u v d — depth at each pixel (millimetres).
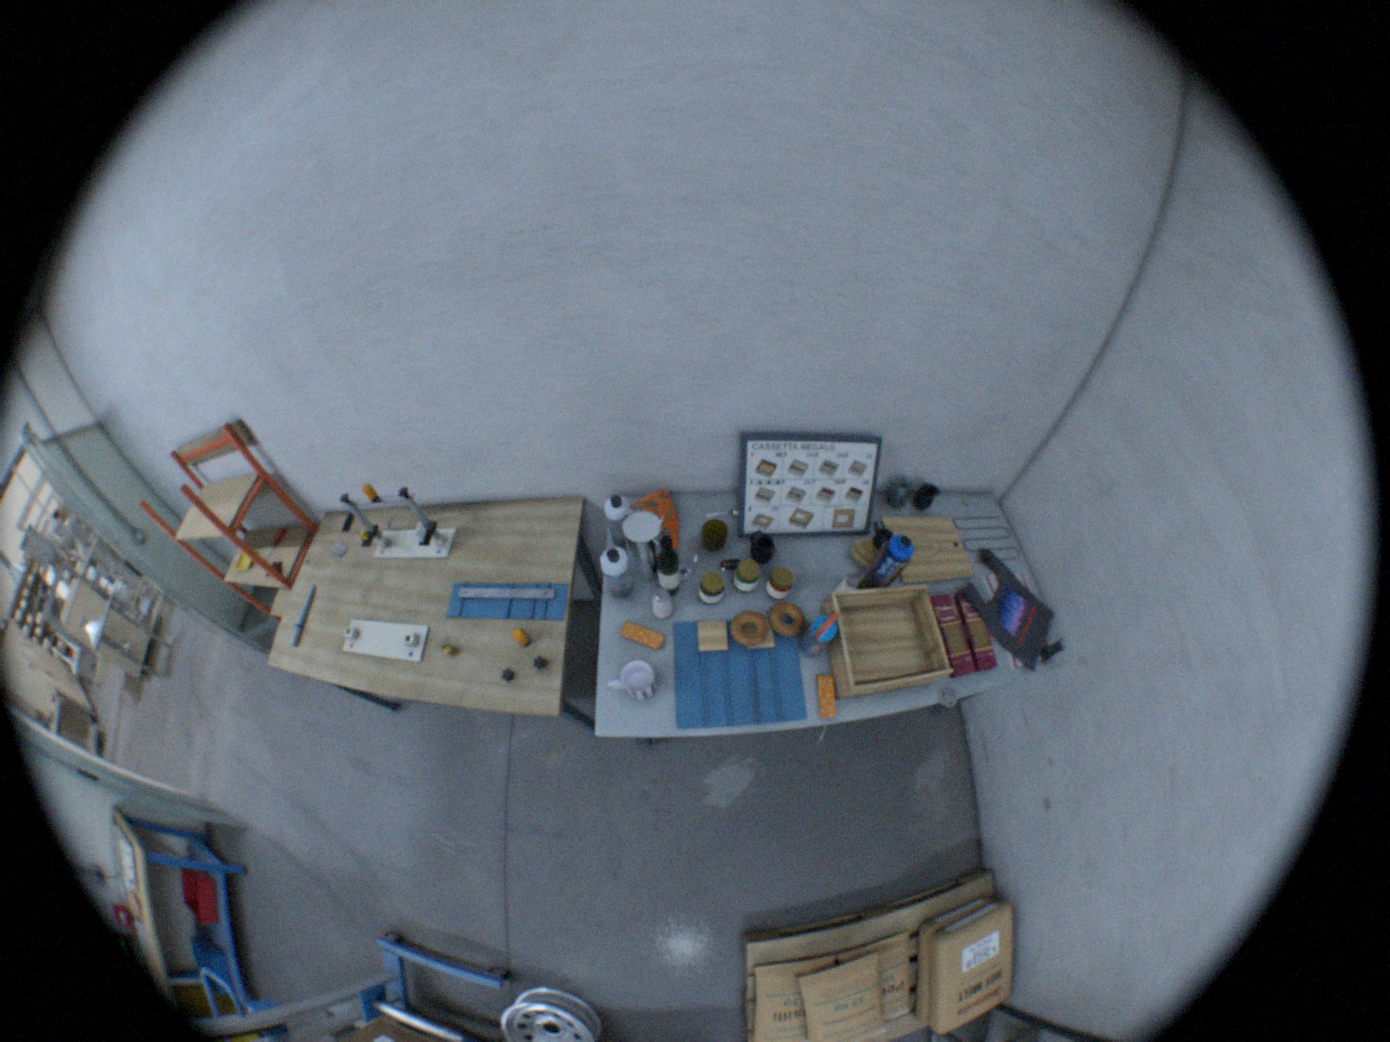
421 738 1590
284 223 435
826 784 1512
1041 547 1195
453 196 547
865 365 958
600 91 415
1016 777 1134
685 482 1344
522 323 837
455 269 691
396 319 760
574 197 601
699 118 475
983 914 779
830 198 602
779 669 1022
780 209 634
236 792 1102
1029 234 553
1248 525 273
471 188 543
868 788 1480
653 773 1571
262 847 954
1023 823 993
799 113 452
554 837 1376
